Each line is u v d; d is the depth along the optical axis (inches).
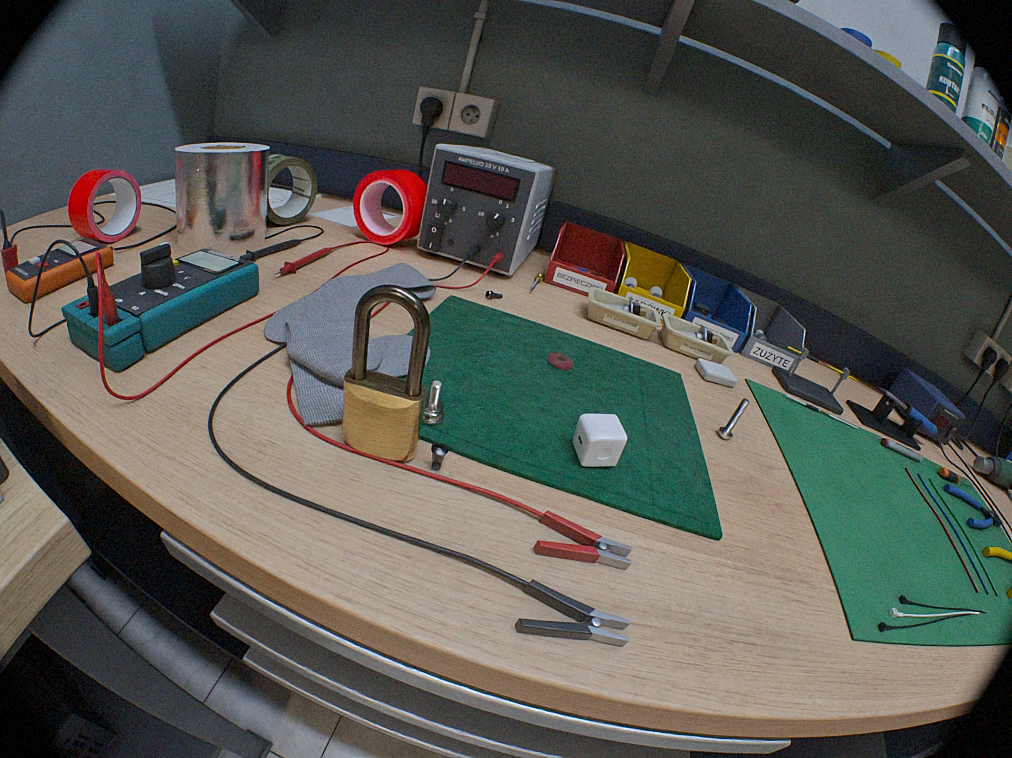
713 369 18.52
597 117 26.09
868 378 28.01
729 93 22.61
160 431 8.45
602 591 8.18
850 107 18.37
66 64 14.54
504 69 25.73
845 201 23.48
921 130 14.38
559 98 26.02
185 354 11.06
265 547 7.10
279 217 22.23
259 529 7.38
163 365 10.36
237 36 27.18
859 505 12.63
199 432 8.87
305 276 17.57
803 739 24.57
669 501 10.80
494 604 7.45
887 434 19.61
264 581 7.12
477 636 6.81
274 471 8.69
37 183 17.17
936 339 25.27
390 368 12.55
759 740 6.70
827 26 11.83
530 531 9.20
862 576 9.42
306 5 25.06
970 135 10.99
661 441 13.16
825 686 6.40
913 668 6.53
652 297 22.97
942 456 20.17
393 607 6.90
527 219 20.92
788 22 12.81
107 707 15.39
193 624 24.68
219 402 9.90
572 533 9.13
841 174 22.64
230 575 7.88
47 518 5.96
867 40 12.21
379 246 23.09
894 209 22.18
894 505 13.17
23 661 13.36
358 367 8.88
